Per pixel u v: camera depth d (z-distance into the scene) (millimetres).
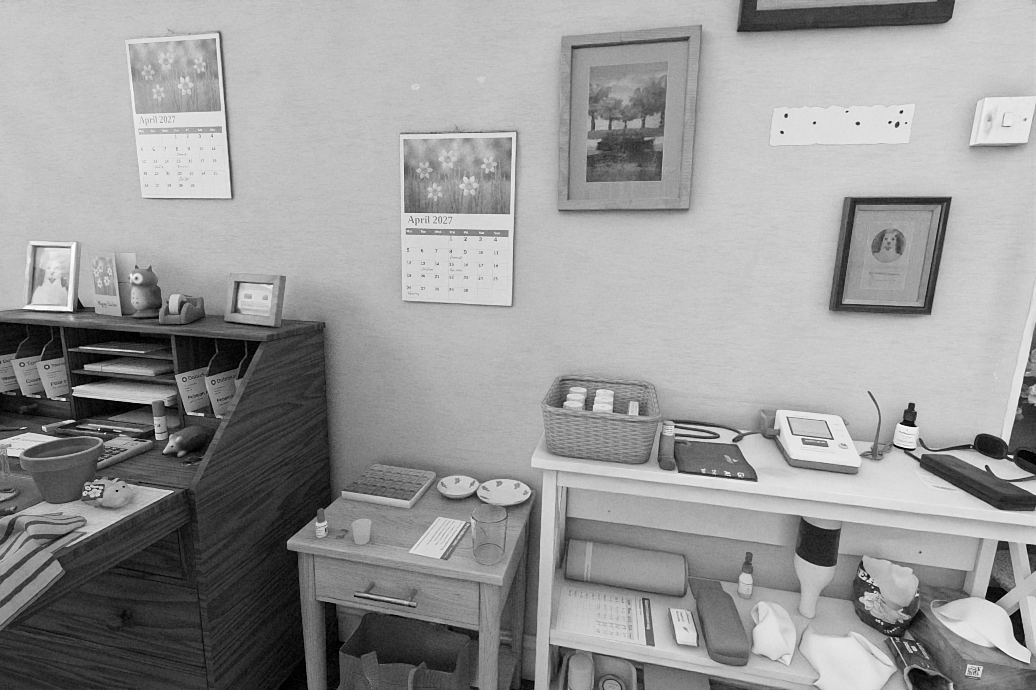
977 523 847
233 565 1083
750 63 1052
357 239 1311
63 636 1126
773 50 1039
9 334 1377
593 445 955
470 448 1350
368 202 1286
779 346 1139
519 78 1154
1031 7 940
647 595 1175
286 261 1366
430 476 1313
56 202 1493
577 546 1210
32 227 1529
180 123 1350
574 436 958
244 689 1143
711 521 1199
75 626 1112
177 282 1453
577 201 1151
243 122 1319
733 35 1049
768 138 1070
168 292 1466
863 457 1023
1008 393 1060
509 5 1131
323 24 1228
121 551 850
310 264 1352
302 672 1423
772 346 1142
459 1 1152
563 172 1146
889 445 1078
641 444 935
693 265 1147
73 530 820
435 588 1008
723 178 1102
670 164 1107
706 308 1158
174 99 1341
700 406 1201
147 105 1362
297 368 1255
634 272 1178
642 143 1111
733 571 1256
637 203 1124
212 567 1025
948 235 1032
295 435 1265
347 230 1312
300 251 1352
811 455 943
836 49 1016
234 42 1285
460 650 1149
